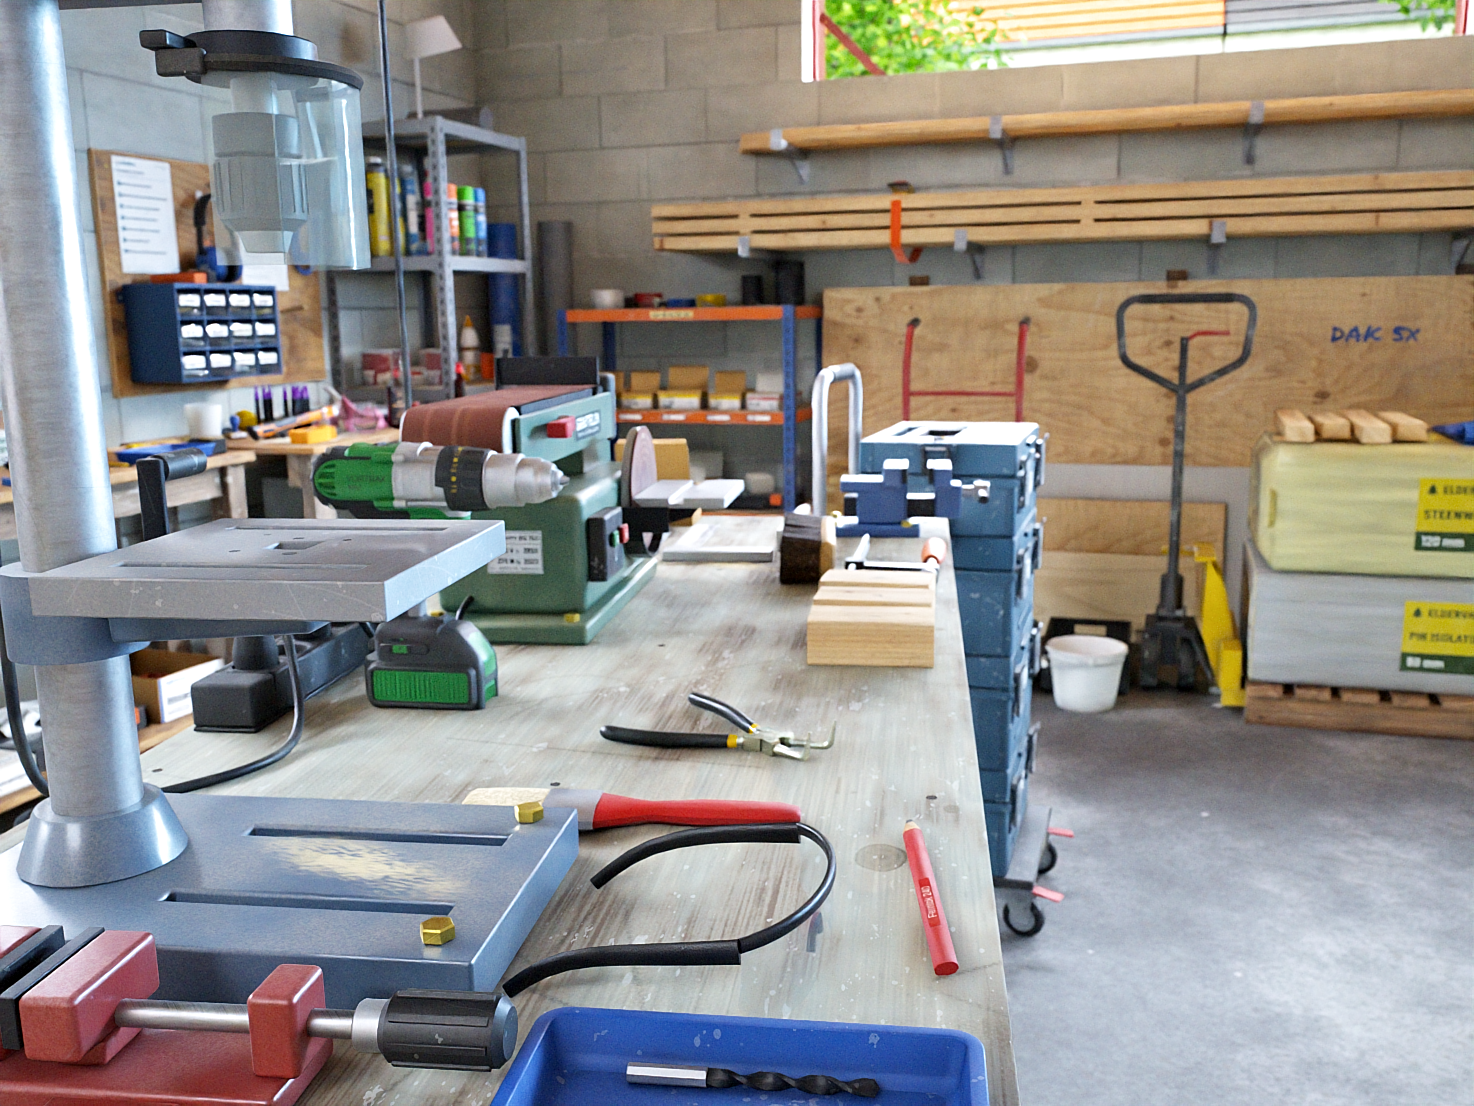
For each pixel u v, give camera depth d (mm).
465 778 961
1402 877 2731
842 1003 642
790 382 4566
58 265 676
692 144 4977
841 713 1102
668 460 2039
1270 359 4365
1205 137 4427
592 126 5086
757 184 4928
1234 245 4462
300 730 1040
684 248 4617
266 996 552
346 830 789
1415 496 3516
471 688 1116
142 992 594
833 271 4902
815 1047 574
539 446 1329
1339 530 3593
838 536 1951
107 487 716
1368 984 2306
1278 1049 2110
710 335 5097
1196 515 4410
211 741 1054
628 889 772
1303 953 2419
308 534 735
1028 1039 2150
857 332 4785
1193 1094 1993
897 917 731
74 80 3313
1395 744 3550
